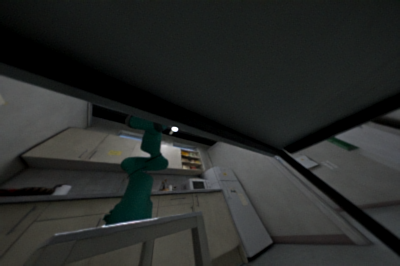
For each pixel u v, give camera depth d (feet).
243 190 6.317
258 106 0.588
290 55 0.405
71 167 4.299
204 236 1.101
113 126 7.579
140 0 0.252
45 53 0.268
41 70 0.261
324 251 3.225
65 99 3.977
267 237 4.489
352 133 3.134
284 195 4.998
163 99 0.461
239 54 0.375
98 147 4.802
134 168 1.670
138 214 1.184
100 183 4.491
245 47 0.361
